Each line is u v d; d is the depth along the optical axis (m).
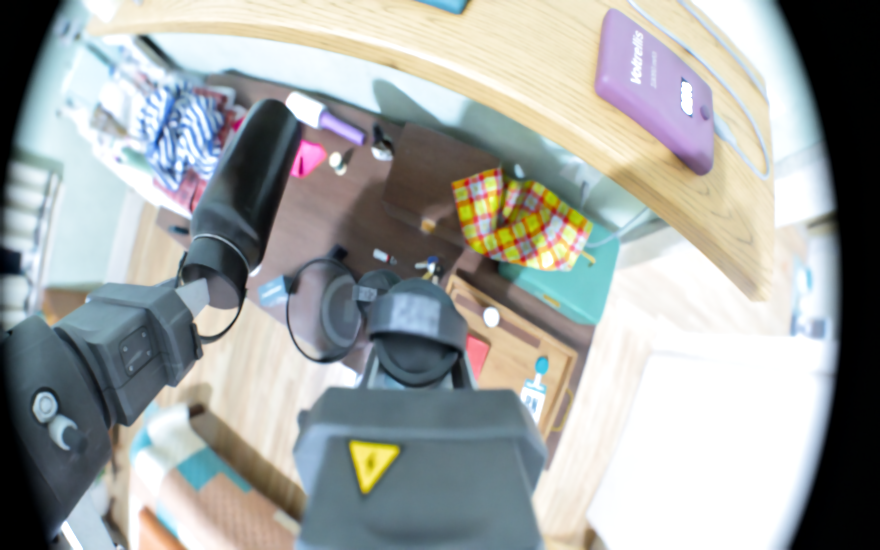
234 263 0.223
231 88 0.661
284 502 1.427
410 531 0.069
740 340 0.728
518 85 0.142
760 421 0.521
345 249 0.589
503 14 0.146
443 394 0.117
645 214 0.445
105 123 0.710
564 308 0.503
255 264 0.262
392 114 0.631
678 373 1.029
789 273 1.201
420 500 0.079
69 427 0.060
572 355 0.520
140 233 1.651
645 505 0.917
